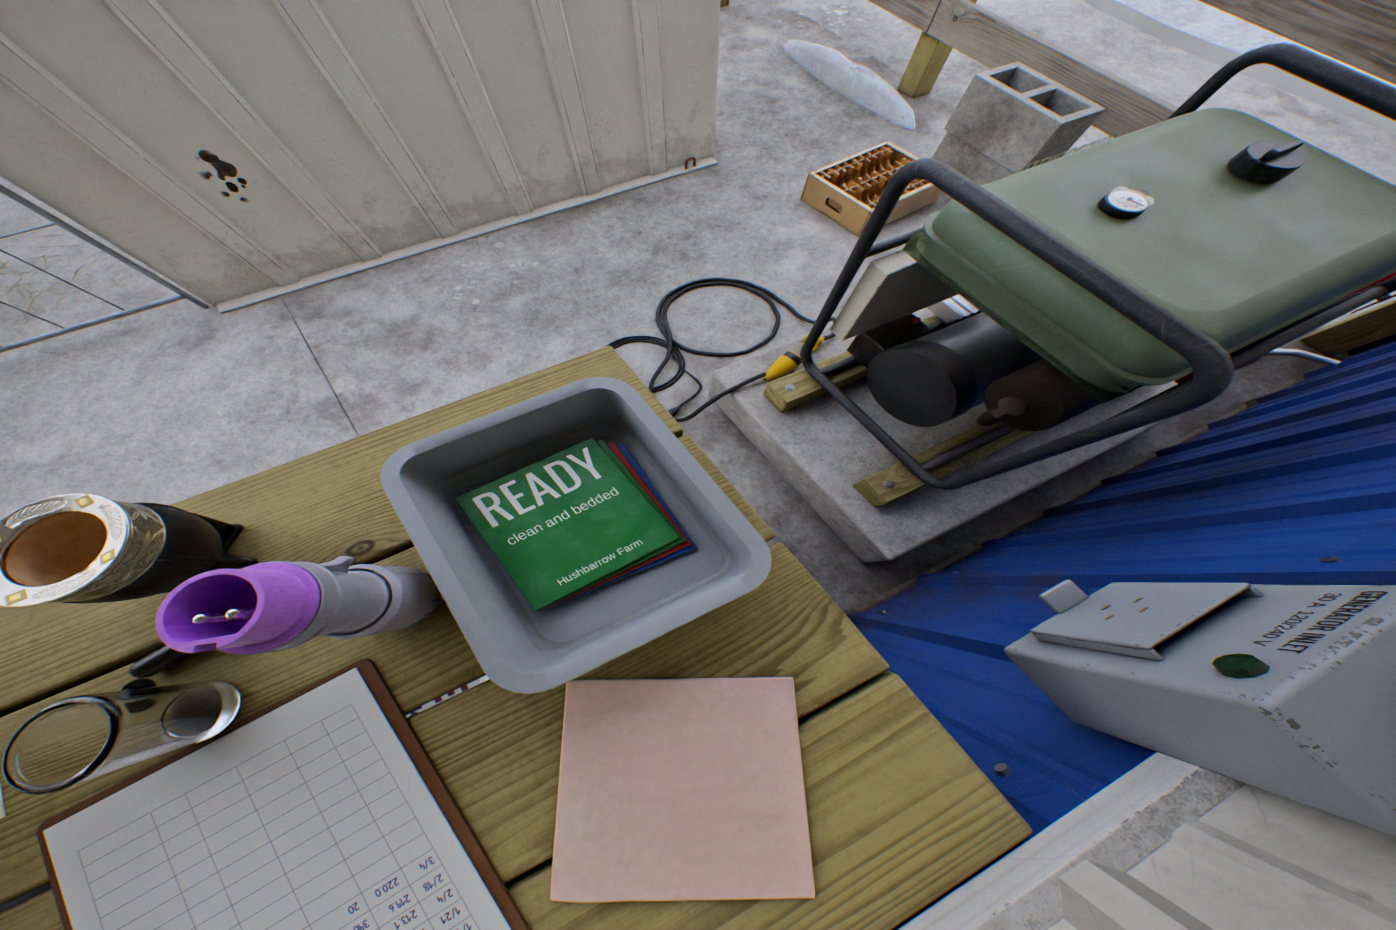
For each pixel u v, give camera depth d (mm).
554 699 331
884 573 1233
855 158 1748
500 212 1717
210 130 1172
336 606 239
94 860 289
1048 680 381
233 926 277
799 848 294
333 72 1168
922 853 297
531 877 293
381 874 287
